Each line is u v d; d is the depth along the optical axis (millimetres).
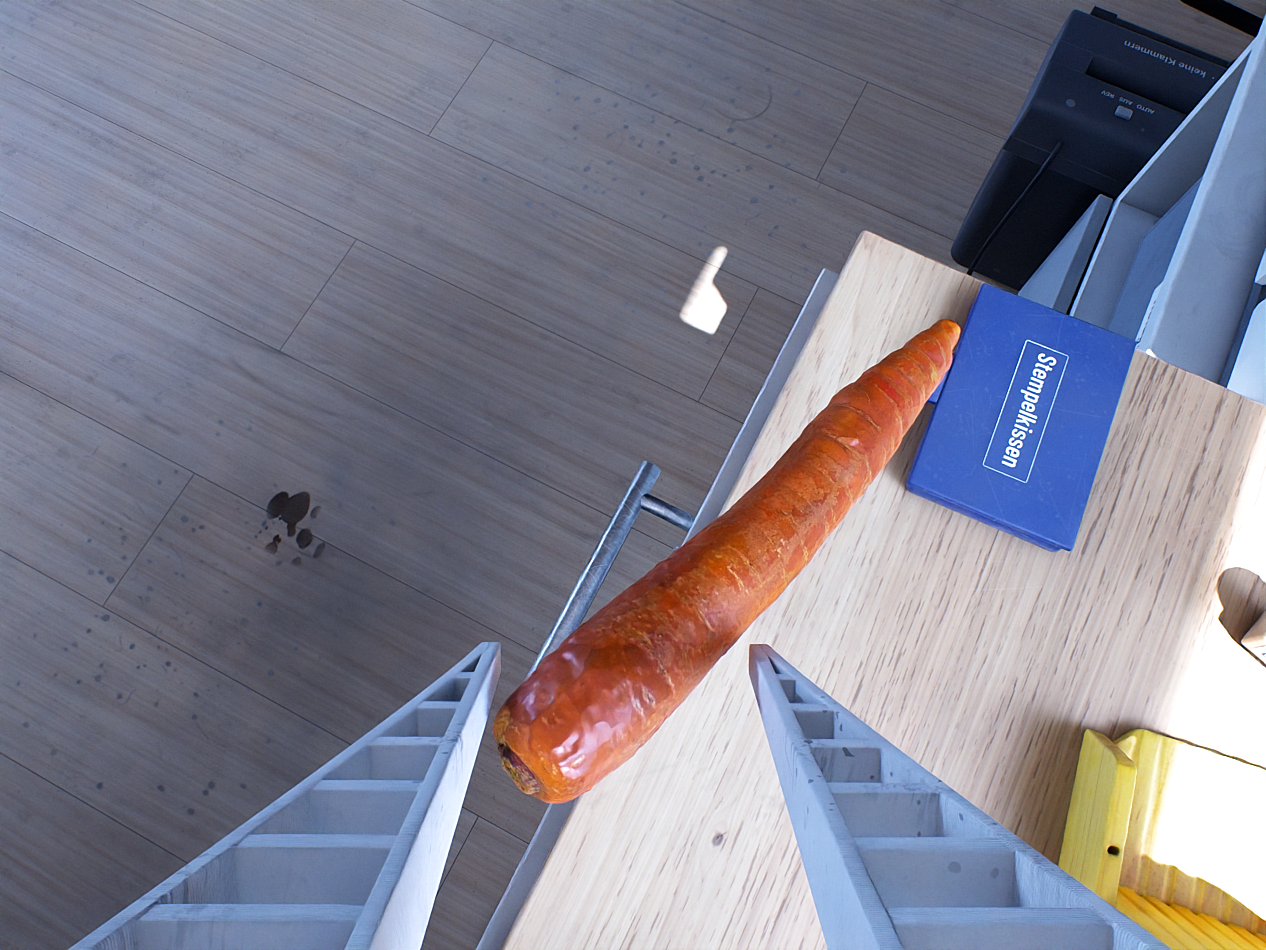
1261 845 387
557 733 179
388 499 1202
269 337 1268
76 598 1158
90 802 1087
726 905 384
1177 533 434
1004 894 123
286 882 122
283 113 1377
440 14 1436
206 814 1085
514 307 1287
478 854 1076
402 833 124
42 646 1140
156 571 1170
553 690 182
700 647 196
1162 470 443
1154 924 341
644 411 1243
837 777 153
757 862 389
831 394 453
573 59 1414
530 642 1149
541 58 1413
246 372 1252
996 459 428
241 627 1150
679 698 195
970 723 407
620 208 1337
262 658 1139
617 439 1231
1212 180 635
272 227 1319
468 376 1255
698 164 1361
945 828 136
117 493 1199
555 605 1164
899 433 235
